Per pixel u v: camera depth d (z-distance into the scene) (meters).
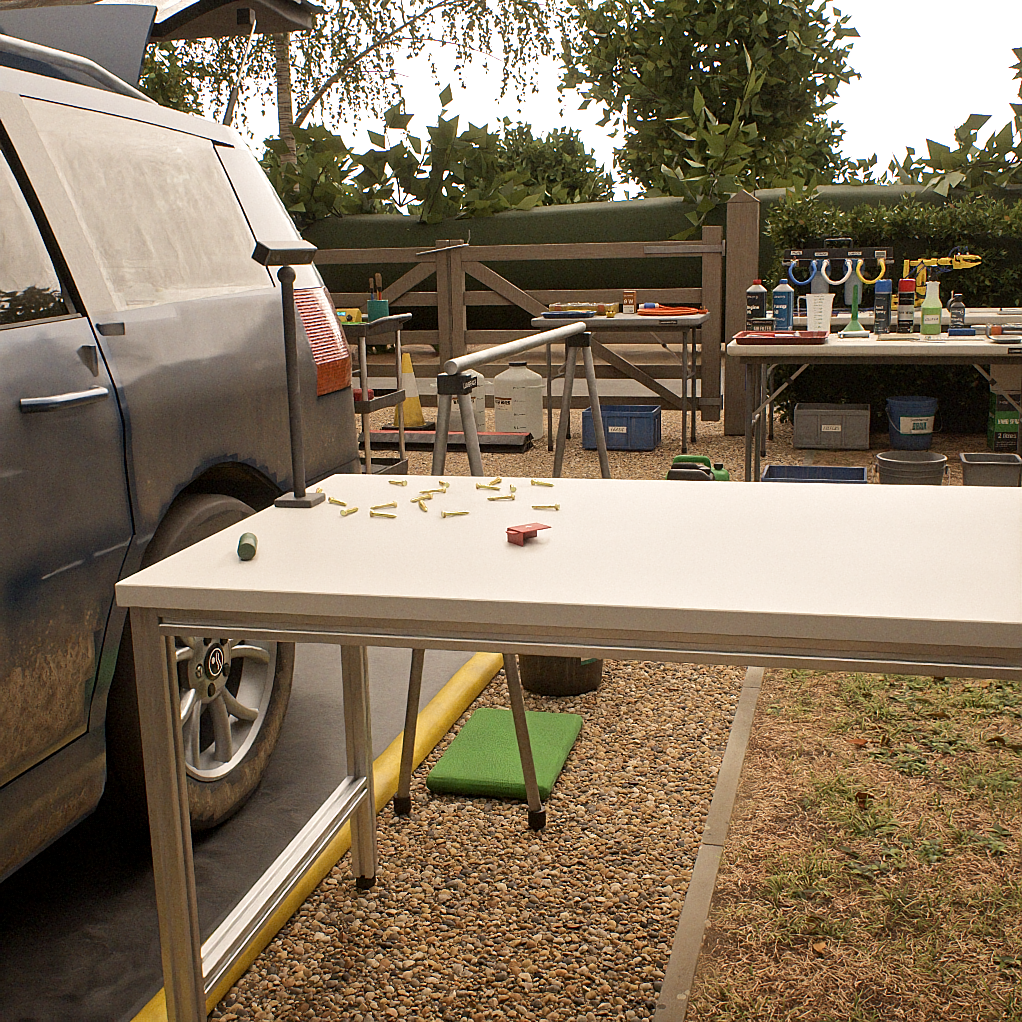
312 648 3.558
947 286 6.978
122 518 2.048
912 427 6.616
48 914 2.152
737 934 2.049
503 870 2.278
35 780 1.886
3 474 1.755
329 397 2.891
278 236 2.817
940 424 7.189
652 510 1.769
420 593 1.370
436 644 1.375
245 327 2.522
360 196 14.038
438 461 2.332
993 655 1.238
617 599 1.329
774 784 2.613
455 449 6.989
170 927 1.546
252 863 2.313
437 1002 1.888
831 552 1.507
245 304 2.552
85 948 2.044
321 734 2.925
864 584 1.364
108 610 2.015
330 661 3.445
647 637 1.317
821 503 1.789
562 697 3.144
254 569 1.492
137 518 2.091
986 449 6.654
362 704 2.153
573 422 8.037
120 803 2.231
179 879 1.521
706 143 11.916
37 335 1.883
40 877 2.281
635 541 1.587
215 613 1.431
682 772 2.682
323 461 2.854
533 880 2.244
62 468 1.889
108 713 2.134
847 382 7.274
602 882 2.234
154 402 2.136
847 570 1.423
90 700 2.000
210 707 2.480
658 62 46.989
